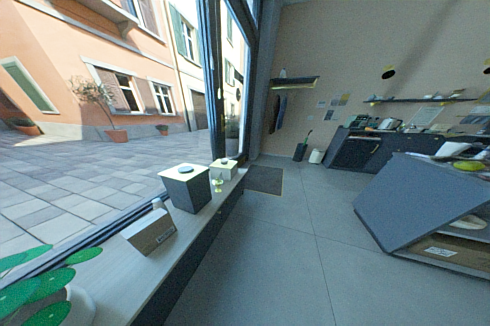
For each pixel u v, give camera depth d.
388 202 0.833
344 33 1.578
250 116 1.913
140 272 0.383
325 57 1.745
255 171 1.981
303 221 1.045
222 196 0.759
